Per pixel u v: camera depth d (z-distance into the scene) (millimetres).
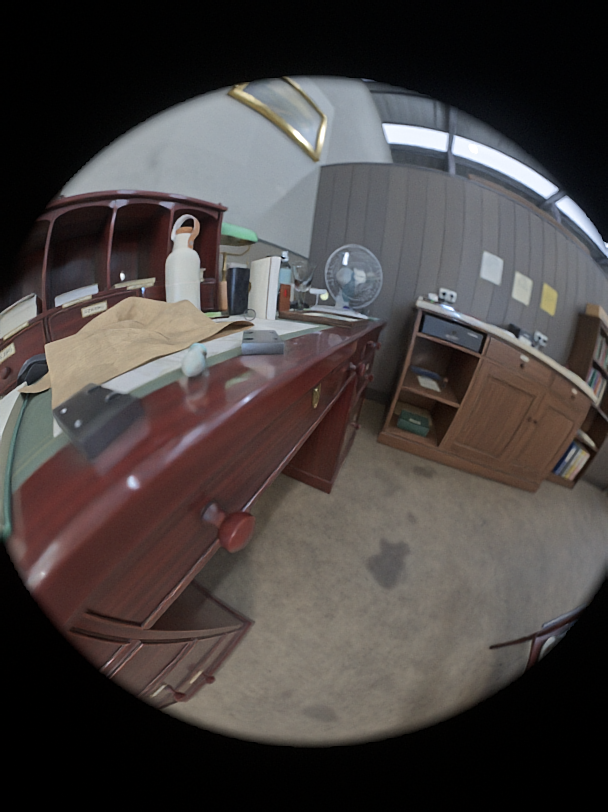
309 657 291
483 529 682
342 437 710
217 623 196
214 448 83
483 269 833
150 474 53
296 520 761
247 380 117
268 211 766
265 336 181
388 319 1362
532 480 809
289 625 392
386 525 760
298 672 235
